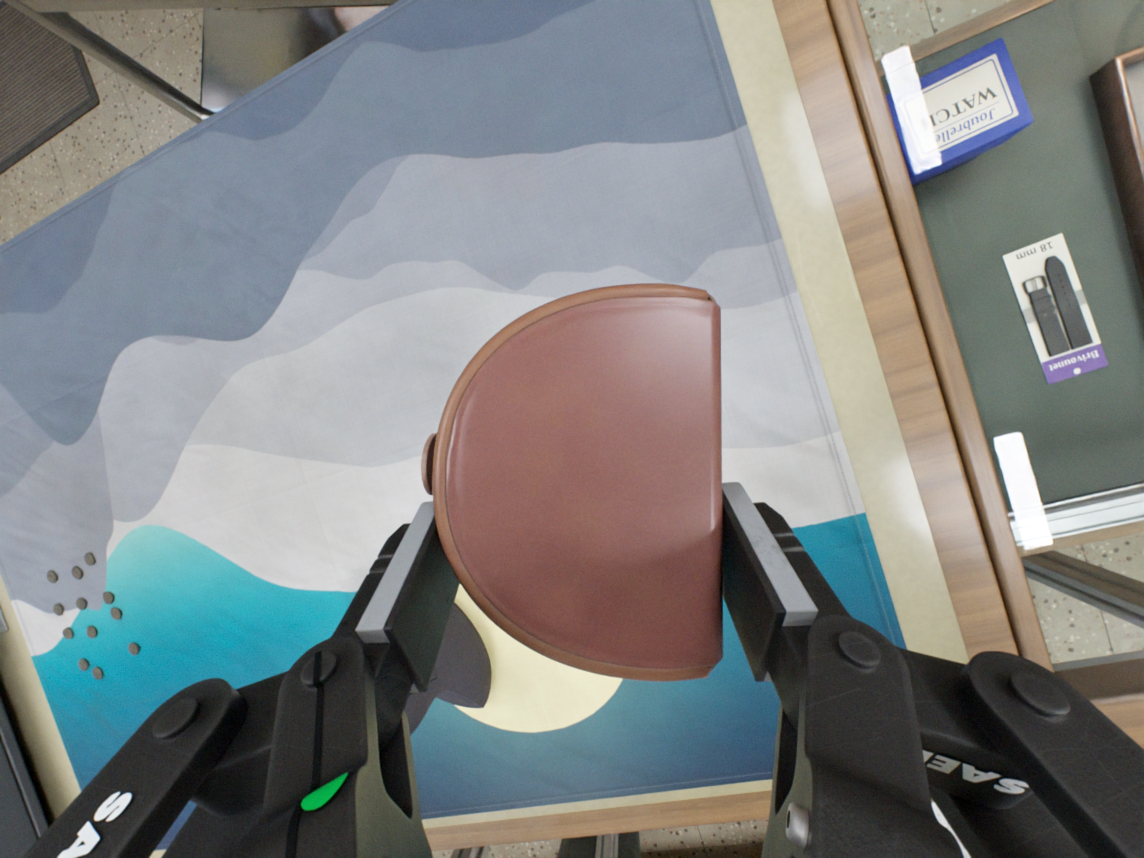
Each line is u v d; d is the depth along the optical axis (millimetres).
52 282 334
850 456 234
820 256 228
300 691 58
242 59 1067
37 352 344
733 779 263
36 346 344
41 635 375
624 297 85
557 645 80
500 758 295
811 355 232
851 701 50
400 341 280
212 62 1084
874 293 226
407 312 277
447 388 276
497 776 297
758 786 262
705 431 83
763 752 258
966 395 221
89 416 339
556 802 289
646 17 232
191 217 303
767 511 88
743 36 225
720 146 231
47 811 398
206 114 1102
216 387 312
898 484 231
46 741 389
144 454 332
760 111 227
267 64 1054
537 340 85
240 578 325
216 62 1082
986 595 229
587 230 249
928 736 51
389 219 273
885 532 234
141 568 344
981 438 222
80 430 343
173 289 312
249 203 292
